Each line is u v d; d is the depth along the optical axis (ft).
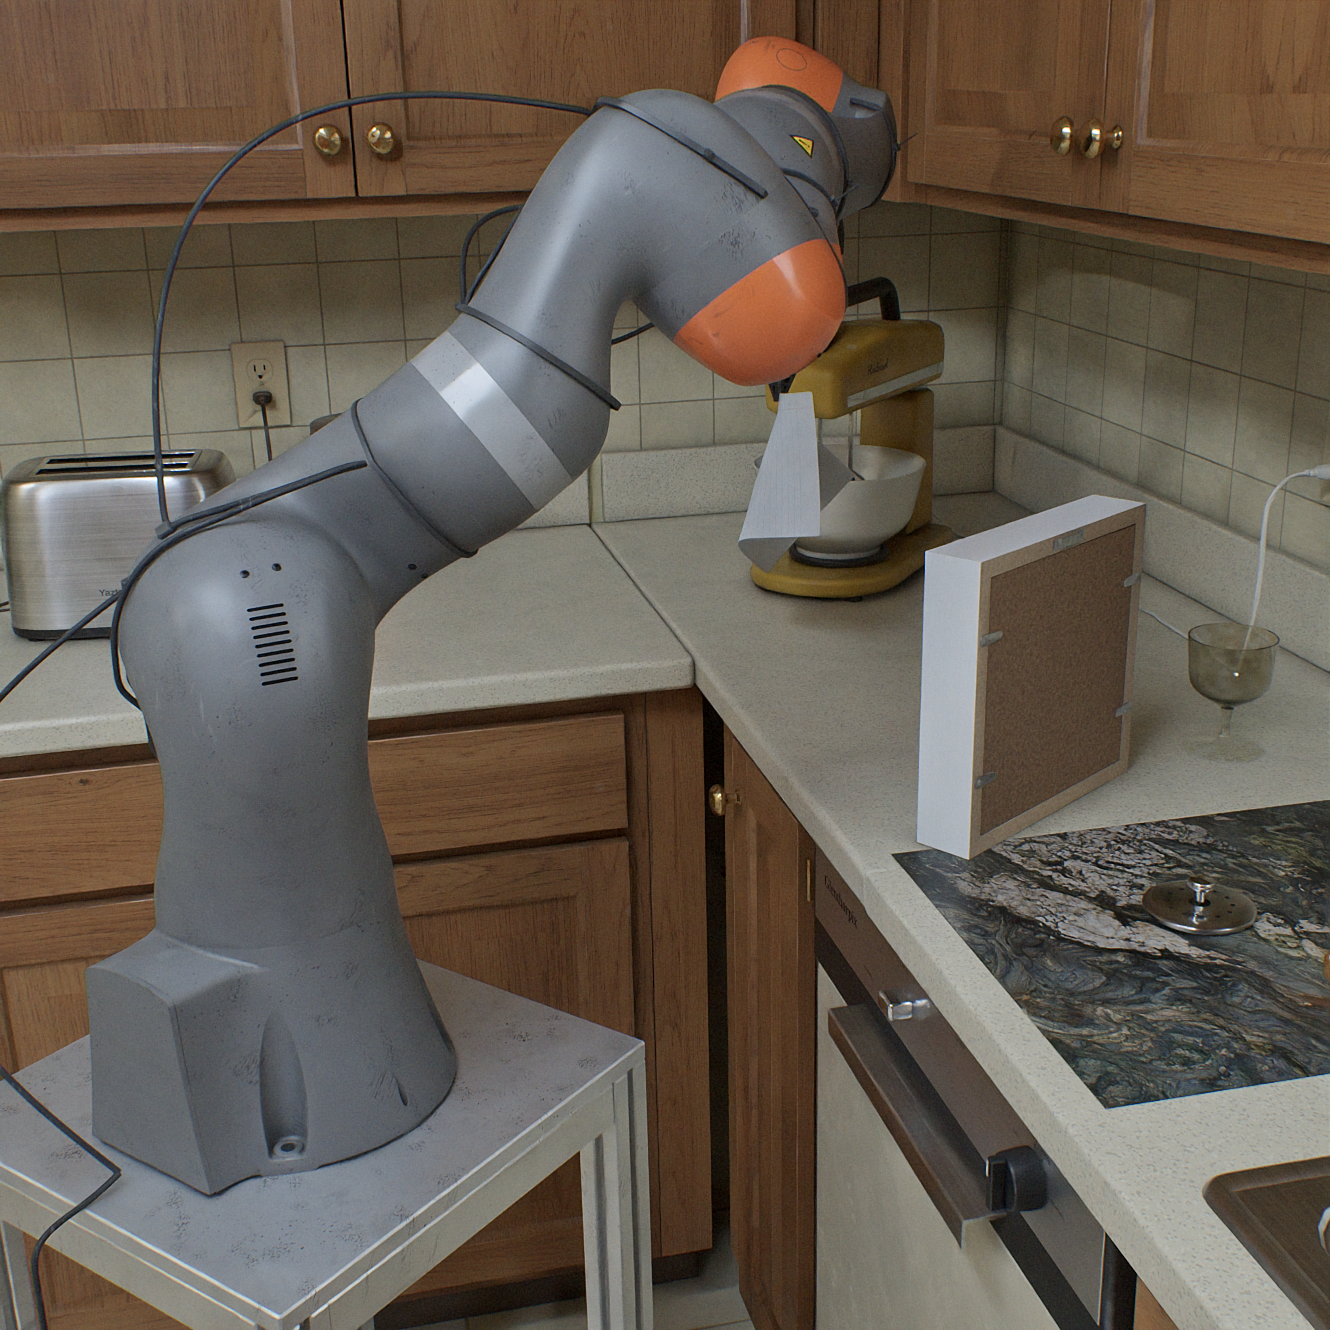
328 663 3.657
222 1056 3.858
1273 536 6.247
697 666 6.230
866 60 6.746
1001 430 8.380
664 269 3.789
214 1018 3.833
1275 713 5.576
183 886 3.857
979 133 5.904
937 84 6.271
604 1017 6.694
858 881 4.612
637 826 6.545
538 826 6.376
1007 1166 3.780
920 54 6.332
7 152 6.155
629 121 3.747
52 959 6.110
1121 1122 3.453
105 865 6.042
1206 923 4.176
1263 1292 2.973
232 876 3.790
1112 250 7.218
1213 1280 3.004
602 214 3.732
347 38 6.287
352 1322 3.679
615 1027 6.719
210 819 3.714
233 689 3.575
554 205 3.754
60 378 7.417
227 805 3.688
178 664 3.585
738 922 6.263
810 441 5.850
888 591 6.968
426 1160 3.969
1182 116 4.641
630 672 6.200
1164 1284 3.093
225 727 3.598
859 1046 4.703
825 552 6.949
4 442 7.446
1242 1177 3.255
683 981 6.803
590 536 7.903
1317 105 4.046
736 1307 7.380
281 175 6.381
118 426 7.533
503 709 6.274
